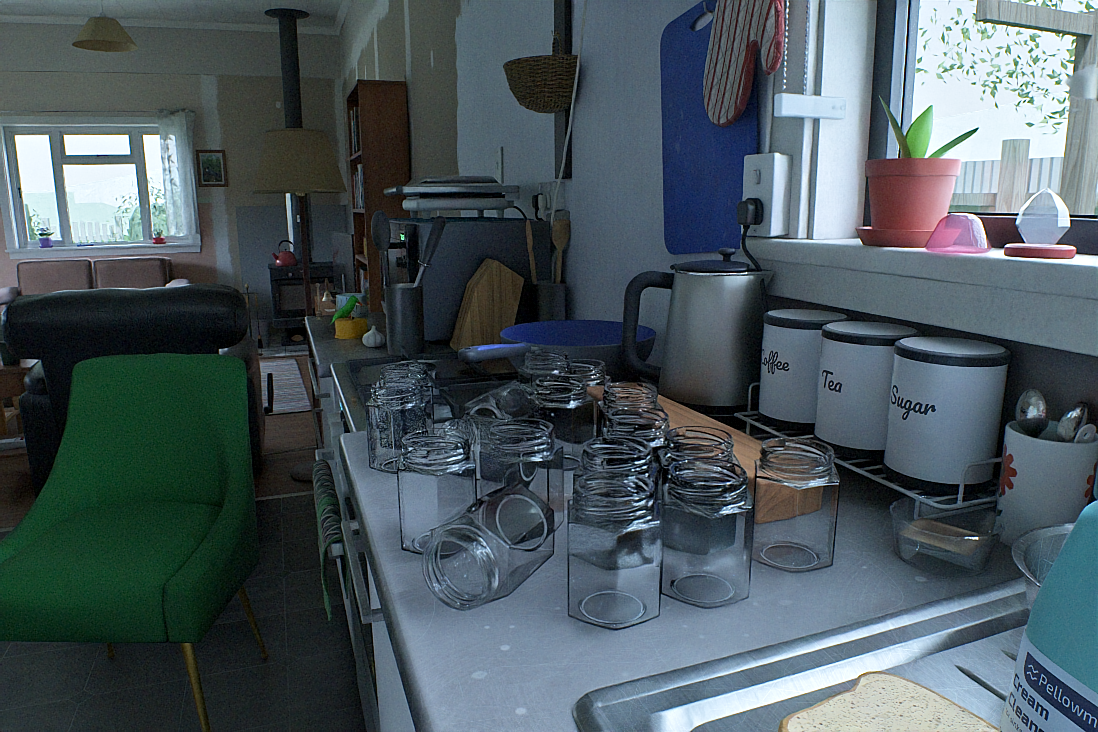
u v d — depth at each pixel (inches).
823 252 36.46
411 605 22.68
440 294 70.59
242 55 264.50
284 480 134.55
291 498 126.24
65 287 247.03
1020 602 22.09
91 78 249.51
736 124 44.70
